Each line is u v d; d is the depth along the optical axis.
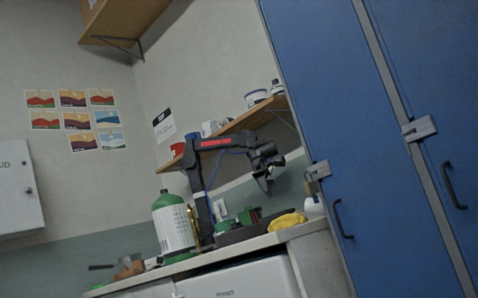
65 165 2.325
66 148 2.359
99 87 2.604
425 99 1.003
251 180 2.094
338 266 1.269
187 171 1.816
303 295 1.166
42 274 2.082
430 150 1.004
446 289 1.003
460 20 0.936
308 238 1.233
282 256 1.199
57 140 2.344
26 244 2.084
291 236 1.193
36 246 2.107
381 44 1.070
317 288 1.189
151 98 2.668
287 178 1.929
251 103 1.843
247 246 1.249
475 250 0.951
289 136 1.903
